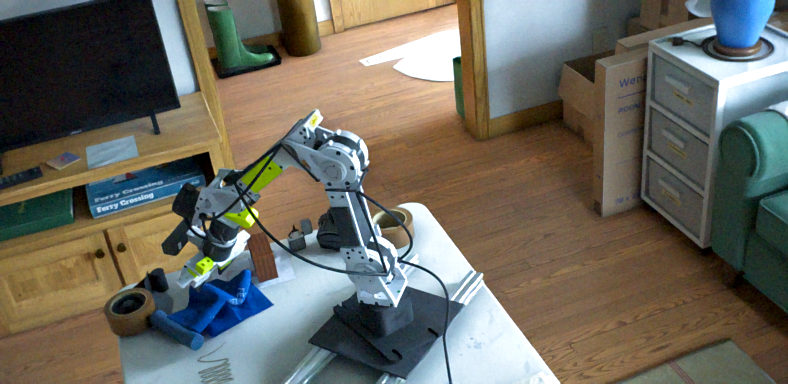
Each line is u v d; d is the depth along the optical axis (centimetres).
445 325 162.5
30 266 291.1
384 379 157.4
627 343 266.6
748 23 266.0
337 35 506.7
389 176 365.8
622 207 324.7
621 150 310.8
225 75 470.2
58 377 281.5
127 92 294.5
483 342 167.3
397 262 165.2
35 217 294.0
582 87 359.7
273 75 467.9
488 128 380.1
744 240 263.3
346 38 501.3
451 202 343.8
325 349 165.9
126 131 302.8
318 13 501.0
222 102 445.8
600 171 315.1
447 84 435.1
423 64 457.4
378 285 159.7
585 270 298.8
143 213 298.7
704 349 259.6
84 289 302.5
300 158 148.8
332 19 505.3
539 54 373.0
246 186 157.1
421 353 161.2
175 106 303.0
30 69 279.6
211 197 160.3
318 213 347.5
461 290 177.3
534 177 352.8
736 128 249.9
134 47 288.0
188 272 170.8
